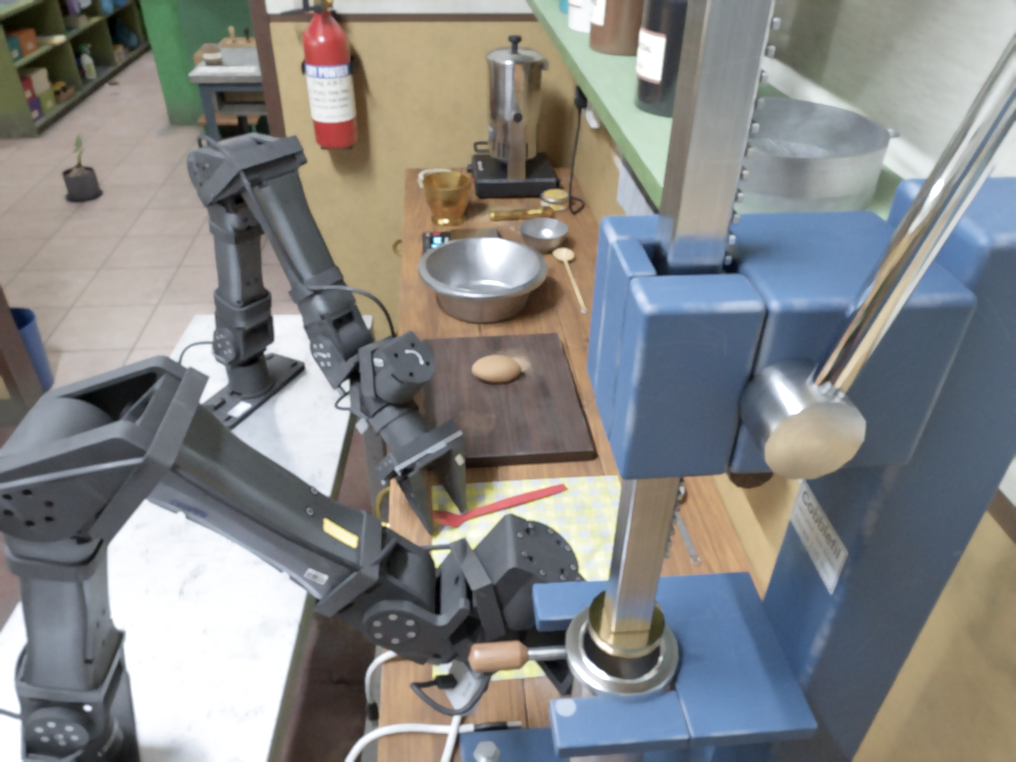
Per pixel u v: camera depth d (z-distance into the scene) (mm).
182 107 5022
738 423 328
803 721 454
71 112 5261
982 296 311
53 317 3043
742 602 524
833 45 705
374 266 2269
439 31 1909
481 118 2044
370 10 1868
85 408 504
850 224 354
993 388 341
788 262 321
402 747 748
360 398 947
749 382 312
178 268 3401
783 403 291
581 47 965
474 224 1761
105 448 442
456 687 643
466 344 1303
